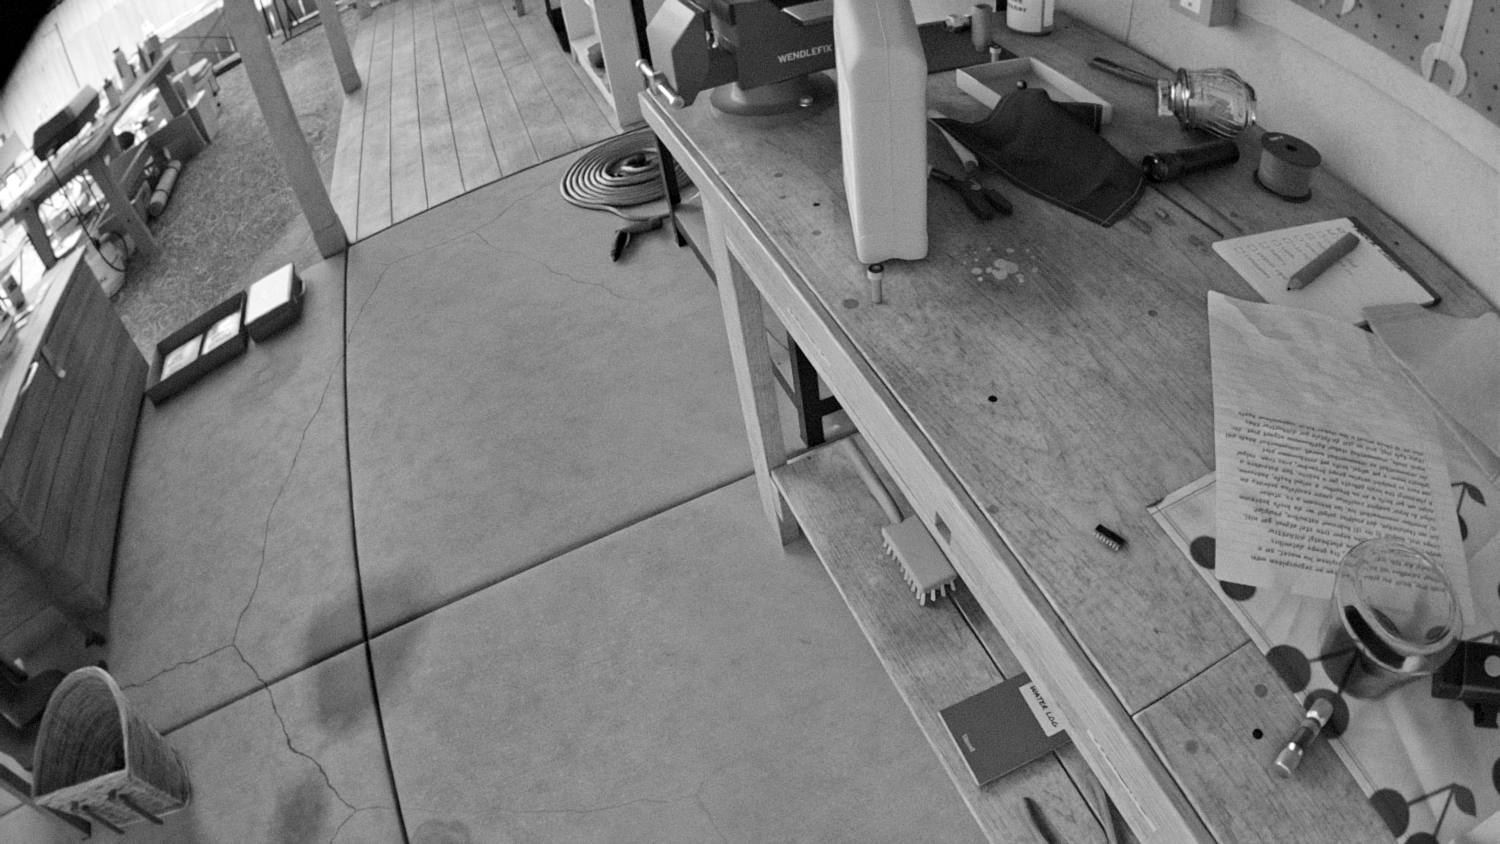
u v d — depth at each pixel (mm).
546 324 2120
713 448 1816
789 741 1412
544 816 1339
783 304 957
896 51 559
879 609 1294
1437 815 396
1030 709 1167
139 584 1681
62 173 2120
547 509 1743
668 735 1427
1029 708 1168
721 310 2095
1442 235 735
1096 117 844
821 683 1475
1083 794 1099
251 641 1568
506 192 2591
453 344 2109
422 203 2620
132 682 1500
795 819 1328
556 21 3573
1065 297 682
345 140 3146
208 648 1558
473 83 3307
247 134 3584
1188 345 643
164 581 1683
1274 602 497
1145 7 1000
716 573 1625
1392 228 756
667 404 1905
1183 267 706
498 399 1960
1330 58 759
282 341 2228
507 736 1432
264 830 1300
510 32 3733
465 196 2614
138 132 3615
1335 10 667
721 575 1621
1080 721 639
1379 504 536
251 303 2248
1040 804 1093
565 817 1338
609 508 1735
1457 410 577
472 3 4298
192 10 4314
